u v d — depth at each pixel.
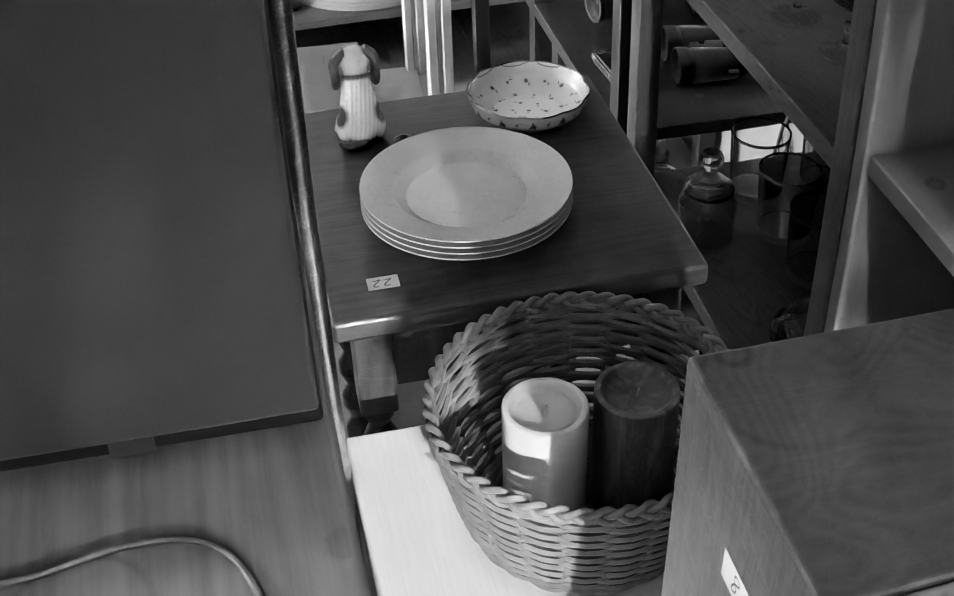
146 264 0.550
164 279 0.557
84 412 0.593
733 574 0.566
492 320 1.046
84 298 0.553
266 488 0.610
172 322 0.573
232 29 0.492
